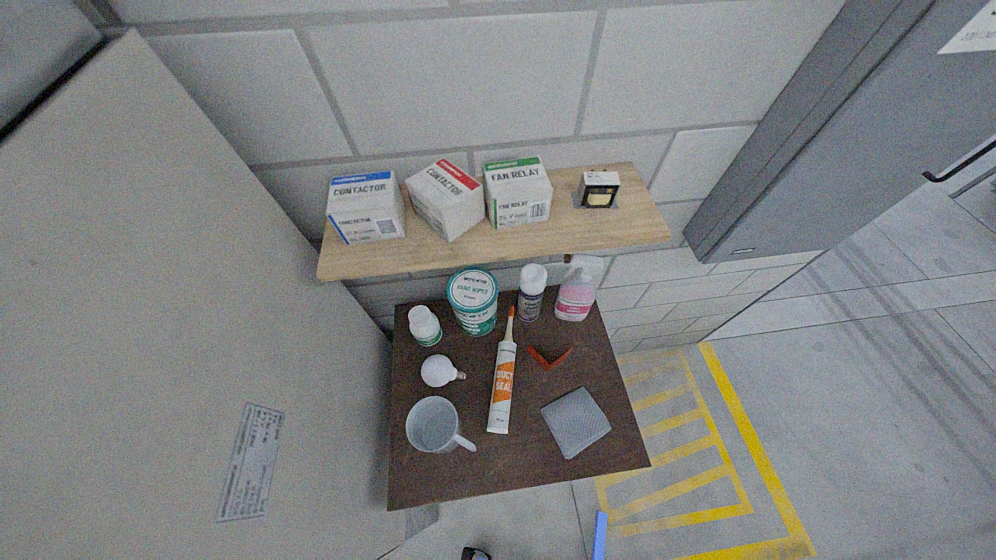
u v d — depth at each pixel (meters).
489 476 0.723
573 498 1.471
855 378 1.755
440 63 0.460
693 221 0.841
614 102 0.548
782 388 1.727
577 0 0.423
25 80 0.251
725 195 0.726
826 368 1.784
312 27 0.407
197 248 0.365
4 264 0.214
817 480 1.506
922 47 0.417
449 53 0.451
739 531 1.406
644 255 0.976
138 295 0.296
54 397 0.231
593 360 0.863
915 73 0.448
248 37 0.406
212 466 0.350
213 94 0.453
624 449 0.751
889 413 1.661
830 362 1.802
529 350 0.852
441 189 0.507
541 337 0.898
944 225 2.334
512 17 0.427
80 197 0.261
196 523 0.325
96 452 0.251
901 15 0.410
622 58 0.490
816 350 1.839
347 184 0.513
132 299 0.290
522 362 0.861
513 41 0.450
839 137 0.528
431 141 0.560
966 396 1.705
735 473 1.521
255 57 0.424
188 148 0.369
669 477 1.513
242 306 0.423
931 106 0.501
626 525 1.418
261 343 0.450
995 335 1.886
